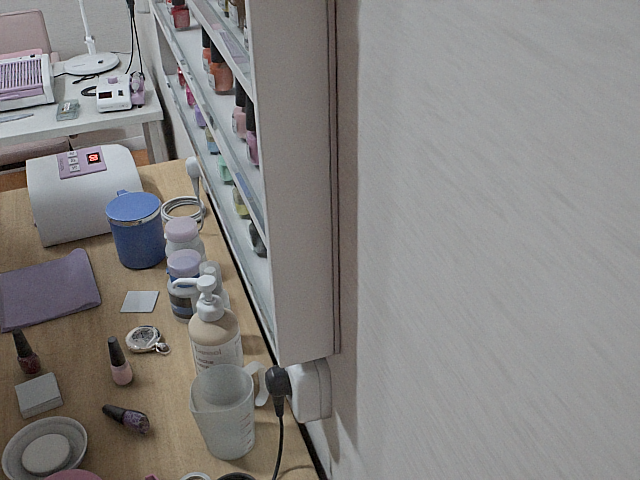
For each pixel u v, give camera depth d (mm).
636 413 229
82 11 2113
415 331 417
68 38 2947
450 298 357
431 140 339
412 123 356
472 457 373
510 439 324
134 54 2257
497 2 257
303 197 501
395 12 347
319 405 685
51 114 1872
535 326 281
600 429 251
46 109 1902
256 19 416
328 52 445
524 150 261
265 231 518
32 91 1880
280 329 567
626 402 233
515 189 274
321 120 470
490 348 325
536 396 292
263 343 950
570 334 258
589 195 229
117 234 1064
